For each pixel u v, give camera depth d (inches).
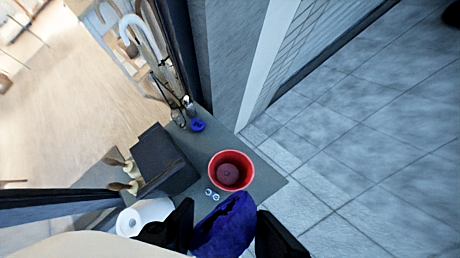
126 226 11.19
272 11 13.76
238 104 26.46
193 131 18.50
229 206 3.53
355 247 29.33
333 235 30.70
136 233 10.24
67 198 21.17
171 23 11.05
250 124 43.76
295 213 33.72
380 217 29.51
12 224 18.23
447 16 36.38
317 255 30.58
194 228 3.96
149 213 11.61
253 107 33.79
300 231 32.50
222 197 14.87
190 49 13.73
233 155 13.19
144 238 2.00
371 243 28.89
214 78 16.00
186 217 2.87
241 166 13.86
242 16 12.01
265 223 2.66
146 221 10.95
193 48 13.85
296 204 34.15
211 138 17.33
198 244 2.75
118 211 40.25
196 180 15.54
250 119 41.06
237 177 14.70
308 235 31.89
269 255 2.42
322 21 27.32
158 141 9.98
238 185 12.70
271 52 19.40
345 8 29.22
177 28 11.54
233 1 10.54
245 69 18.60
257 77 22.64
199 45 13.03
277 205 35.31
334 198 32.33
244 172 13.34
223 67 15.50
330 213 31.82
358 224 30.09
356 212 30.66
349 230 30.21
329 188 33.10
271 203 35.84
